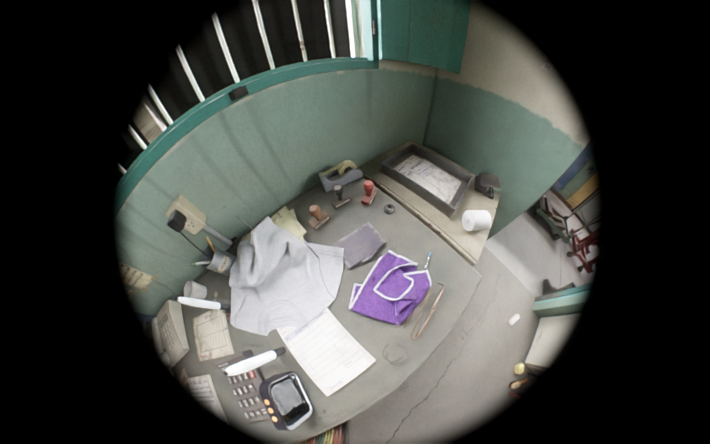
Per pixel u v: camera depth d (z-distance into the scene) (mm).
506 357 390
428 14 153
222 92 154
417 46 254
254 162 303
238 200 326
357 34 259
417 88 490
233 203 318
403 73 390
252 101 205
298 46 978
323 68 247
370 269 313
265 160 323
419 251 326
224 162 241
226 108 174
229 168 259
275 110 256
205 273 303
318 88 283
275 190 405
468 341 581
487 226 333
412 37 226
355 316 253
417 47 257
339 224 392
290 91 246
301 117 314
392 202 423
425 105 615
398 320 226
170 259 198
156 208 134
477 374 401
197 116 136
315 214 345
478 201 446
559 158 209
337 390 152
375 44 253
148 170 92
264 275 268
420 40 236
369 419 339
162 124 159
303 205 444
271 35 692
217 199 272
